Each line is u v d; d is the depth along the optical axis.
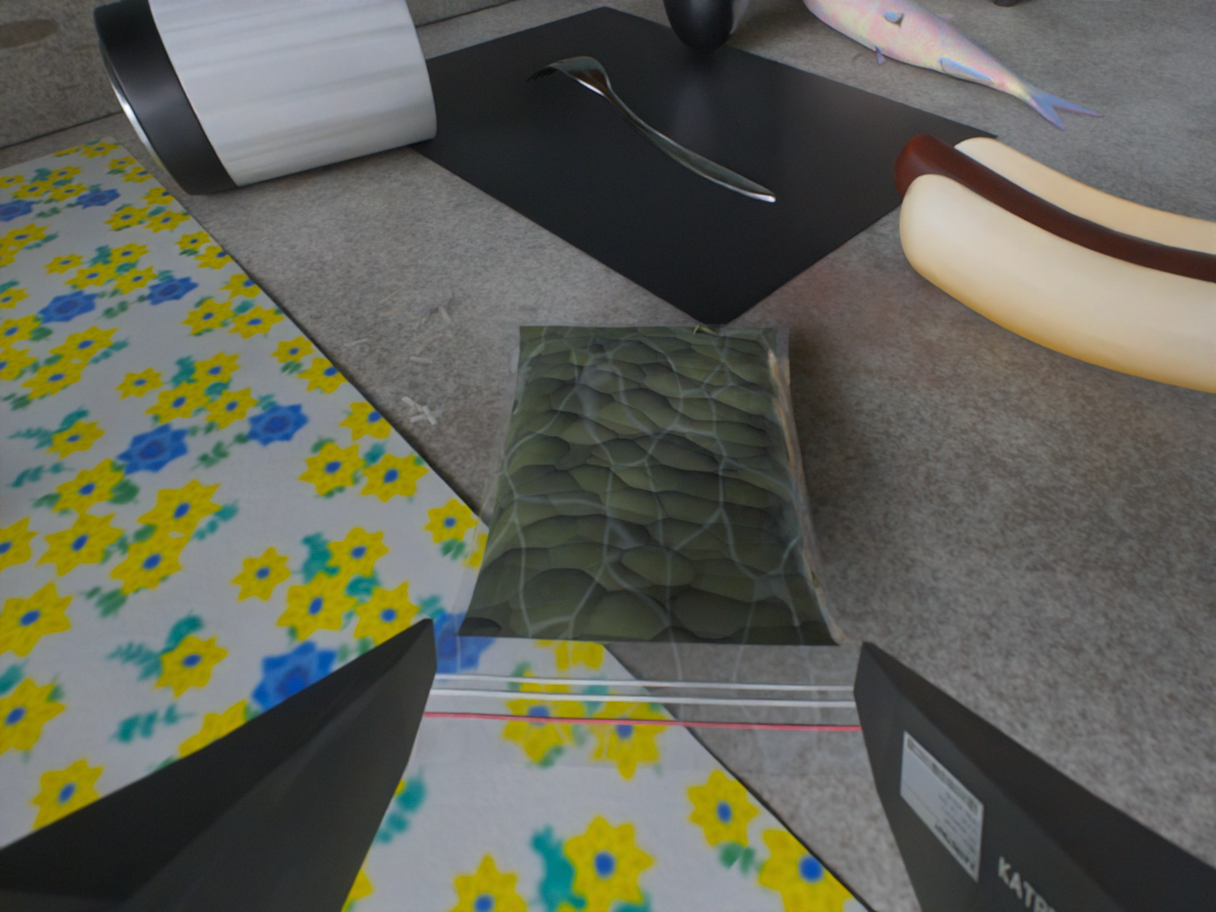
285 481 0.190
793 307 0.245
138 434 0.203
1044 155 0.327
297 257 0.268
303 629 0.161
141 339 0.232
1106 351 0.204
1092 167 0.319
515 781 0.138
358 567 0.172
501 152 0.325
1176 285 0.186
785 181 0.305
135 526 0.180
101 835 0.055
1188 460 0.196
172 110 0.251
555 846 0.130
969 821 0.071
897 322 0.239
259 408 0.209
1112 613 0.163
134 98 0.245
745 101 0.366
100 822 0.056
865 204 0.292
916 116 0.353
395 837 0.131
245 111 0.262
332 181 0.310
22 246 0.274
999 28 0.455
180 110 0.252
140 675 0.153
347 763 0.078
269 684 0.152
